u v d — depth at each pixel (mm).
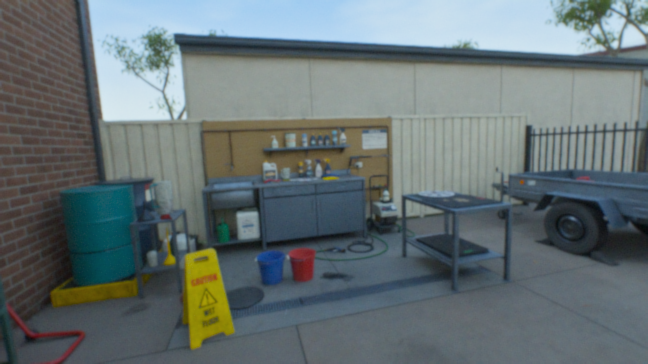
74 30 3334
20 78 2464
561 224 3295
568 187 3374
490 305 2286
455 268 2492
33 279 2444
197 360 1824
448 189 5183
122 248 2750
